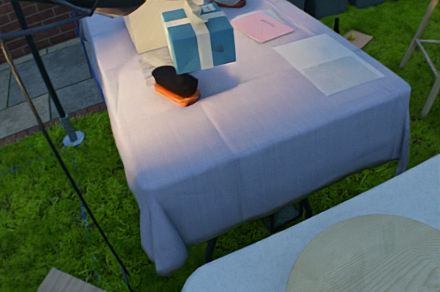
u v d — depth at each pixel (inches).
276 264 19.90
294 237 21.03
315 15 102.93
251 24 39.97
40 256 54.38
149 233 27.60
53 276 28.45
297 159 28.76
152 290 49.46
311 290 16.17
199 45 24.29
